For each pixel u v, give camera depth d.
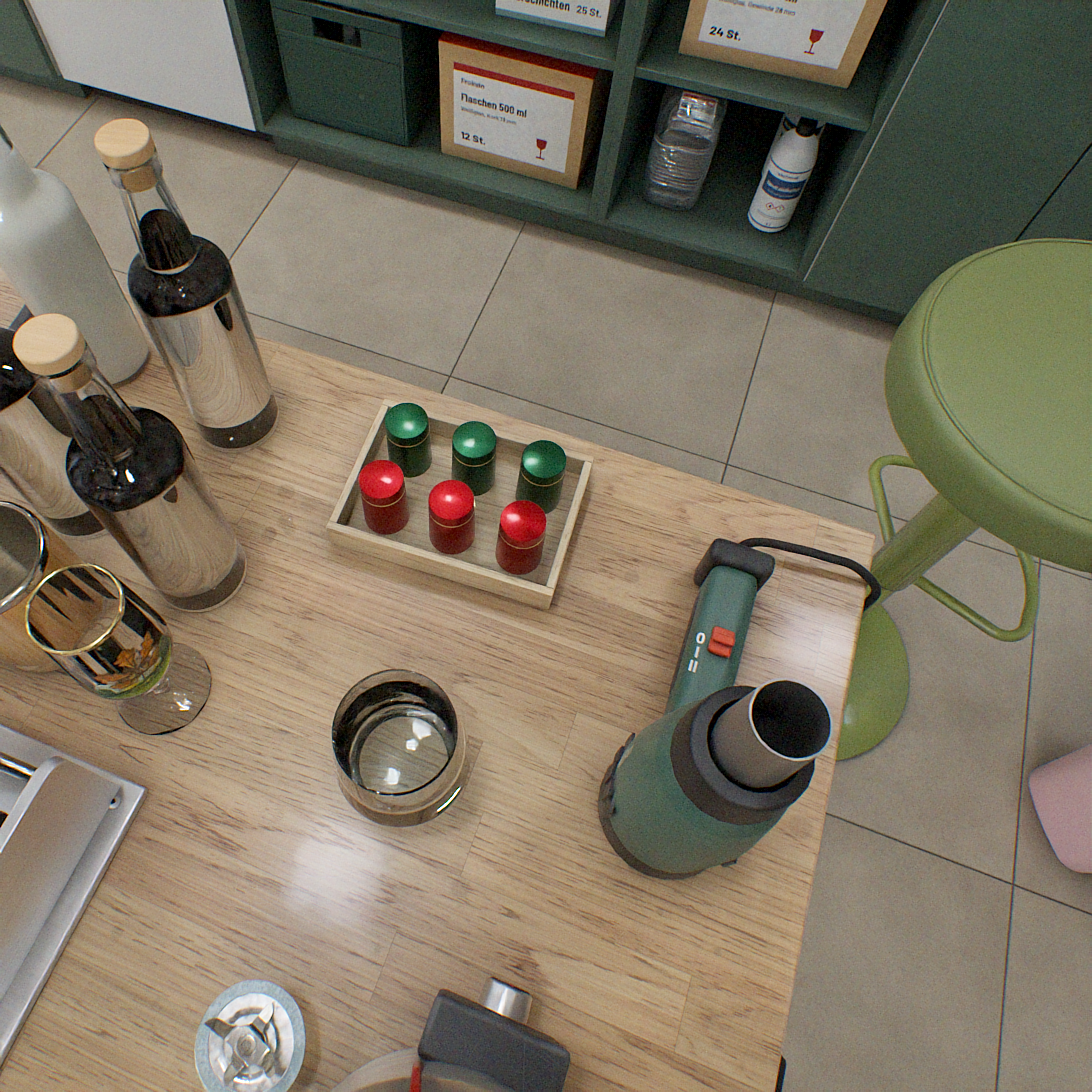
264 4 1.854
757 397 1.794
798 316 1.895
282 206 2.058
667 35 1.595
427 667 0.598
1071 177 1.409
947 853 1.378
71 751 0.571
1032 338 0.796
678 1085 0.484
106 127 0.457
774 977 0.509
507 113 1.810
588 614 0.616
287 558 0.637
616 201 1.896
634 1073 0.486
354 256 1.982
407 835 0.546
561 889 0.531
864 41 1.444
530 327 1.882
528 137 1.842
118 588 0.458
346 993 0.505
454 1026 0.422
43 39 2.047
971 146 1.427
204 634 0.609
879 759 1.447
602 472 0.671
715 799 0.376
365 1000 0.503
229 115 2.029
